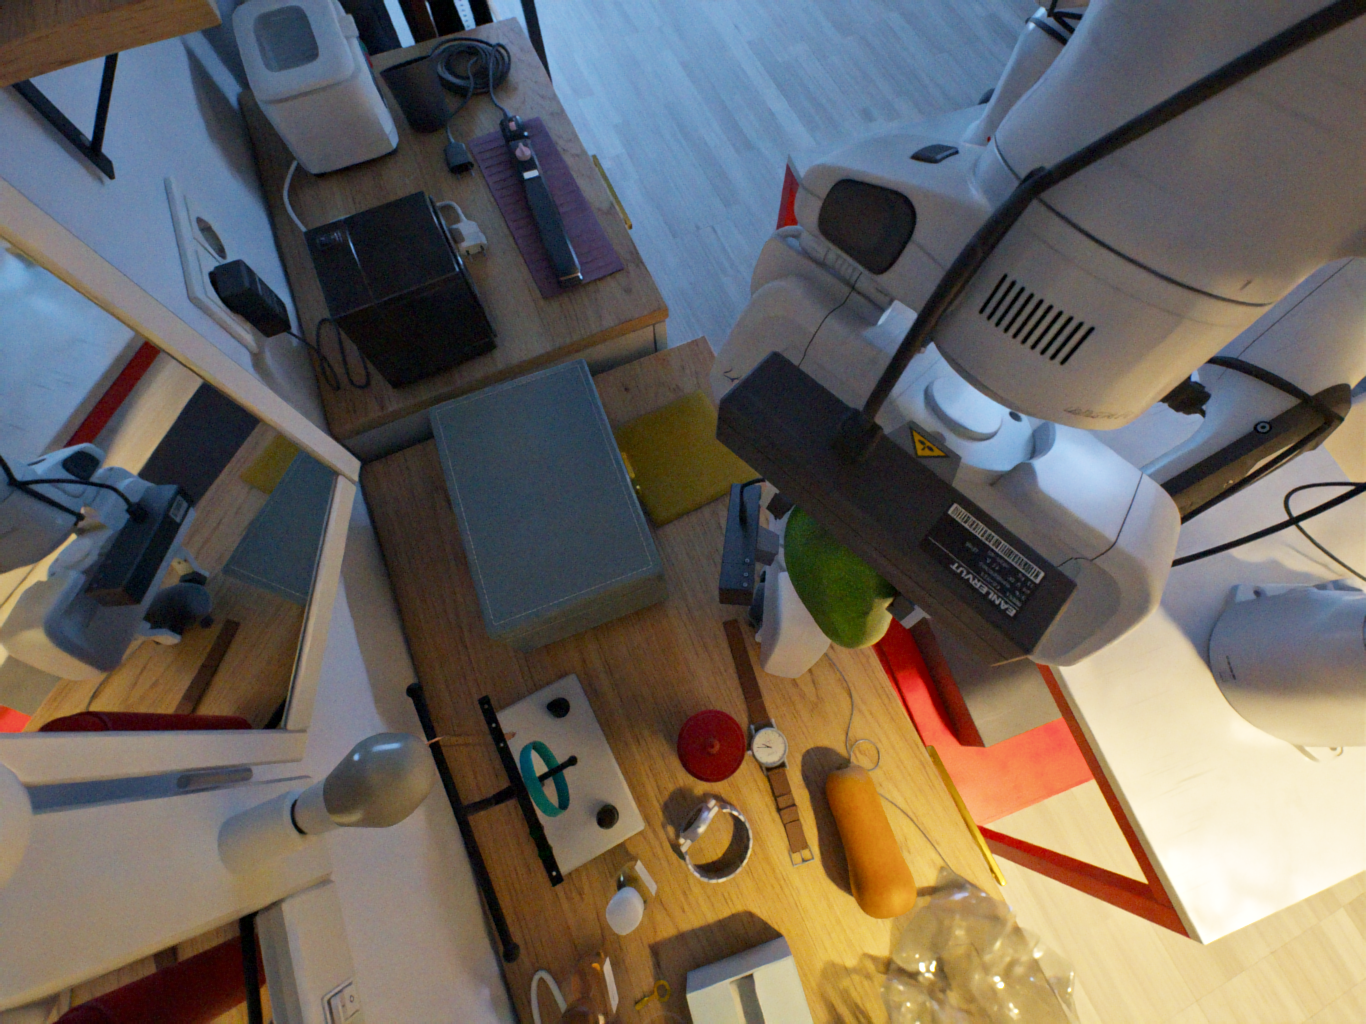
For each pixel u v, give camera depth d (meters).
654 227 1.802
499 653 0.650
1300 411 0.355
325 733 0.449
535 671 0.644
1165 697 0.626
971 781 1.101
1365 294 0.348
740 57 2.055
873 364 0.225
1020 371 0.167
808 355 0.244
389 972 0.408
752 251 1.776
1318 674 0.543
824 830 0.596
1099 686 0.630
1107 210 0.137
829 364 0.236
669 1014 0.545
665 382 0.763
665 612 0.667
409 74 0.780
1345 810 0.592
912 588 0.195
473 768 0.612
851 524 0.194
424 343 0.656
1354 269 0.350
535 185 0.760
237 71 0.919
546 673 0.644
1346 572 0.673
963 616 0.184
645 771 0.613
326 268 0.594
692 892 0.577
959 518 0.186
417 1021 0.416
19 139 0.390
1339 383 0.355
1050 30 0.618
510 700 0.634
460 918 0.529
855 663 0.651
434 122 0.825
